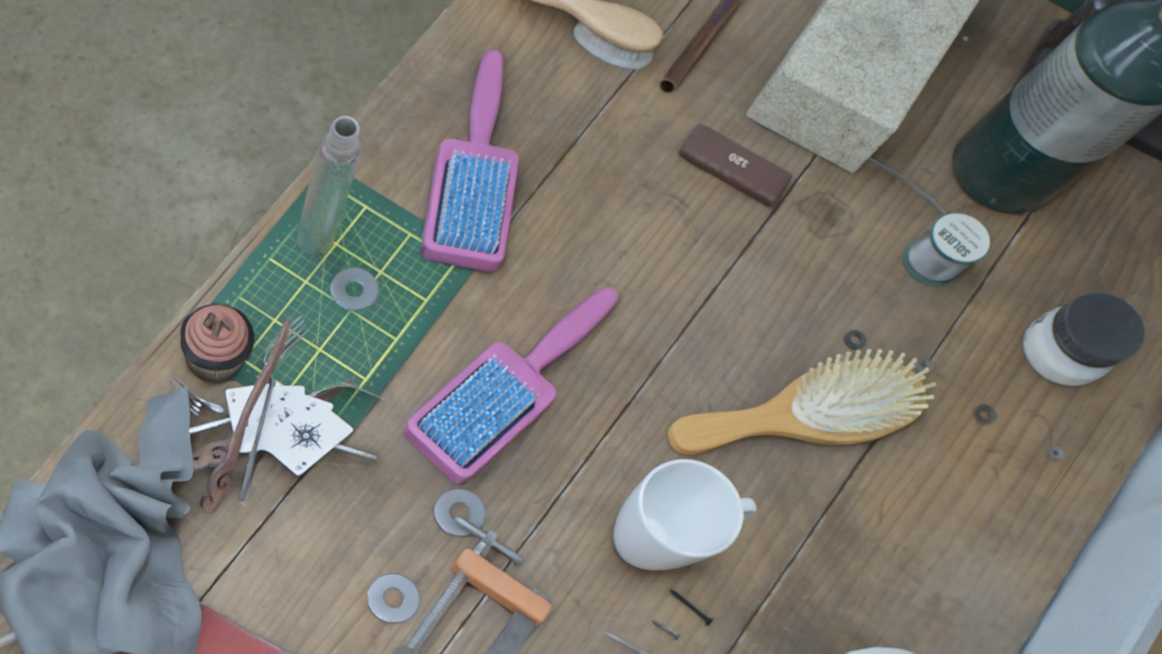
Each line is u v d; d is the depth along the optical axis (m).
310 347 1.033
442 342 1.035
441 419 0.982
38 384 2.020
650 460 0.999
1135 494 0.971
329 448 0.971
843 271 1.047
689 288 1.045
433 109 1.103
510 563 0.977
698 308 1.040
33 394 2.015
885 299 1.038
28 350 2.039
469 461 0.986
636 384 1.019
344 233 1.064
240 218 2.105
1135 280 1.038
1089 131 0.952
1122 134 0.950
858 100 1.022
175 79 2.192
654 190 1.074
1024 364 1.017
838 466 0.994
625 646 0.954
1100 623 0.884
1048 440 0.997
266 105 2.171
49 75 2.200
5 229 2.108
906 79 1.027
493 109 1.081
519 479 0.997
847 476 0.992
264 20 2.226
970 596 0.960
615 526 0.950
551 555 0.977
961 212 1.061
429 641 0.958
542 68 1.114
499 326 1.038
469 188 1.040
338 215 1.003
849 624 0.955
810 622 0.957
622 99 1.102
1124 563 0.911
